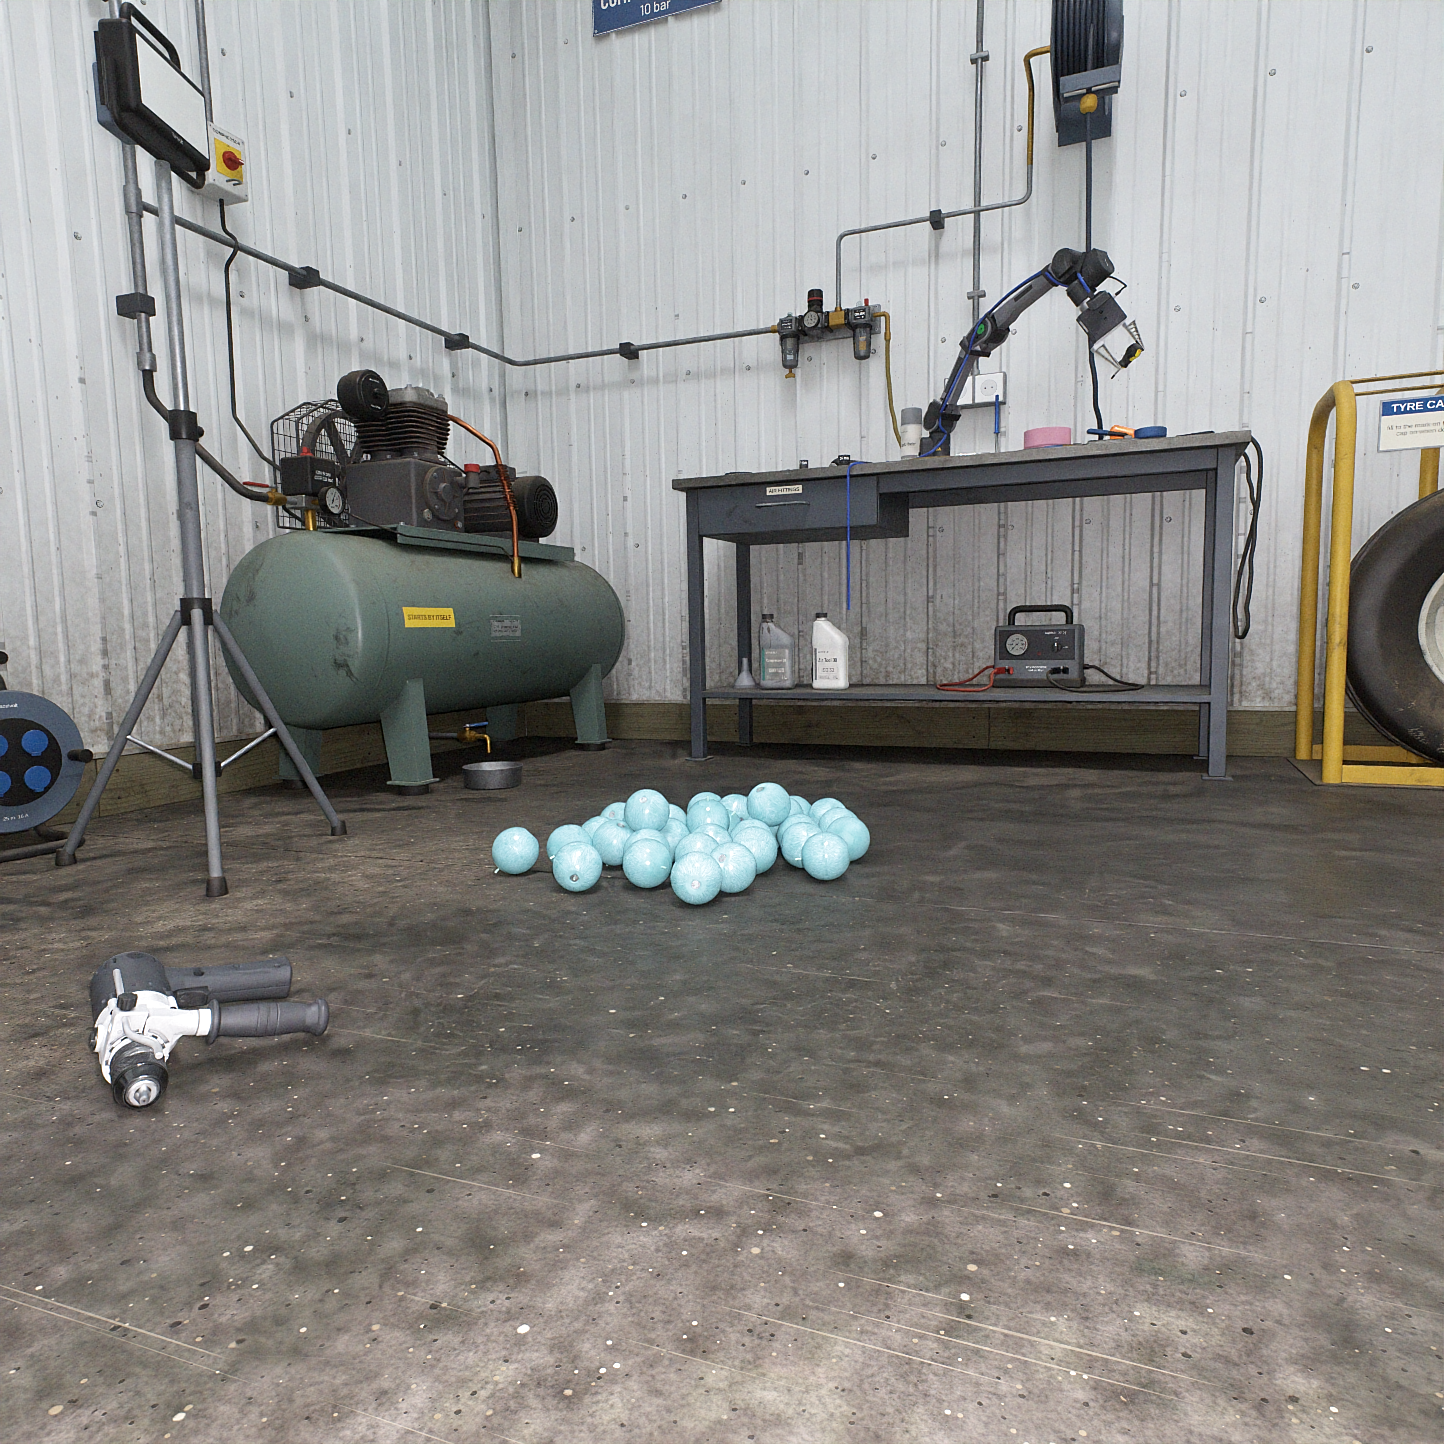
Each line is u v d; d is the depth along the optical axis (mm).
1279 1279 652
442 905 1560
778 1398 557
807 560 3564
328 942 1386
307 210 2987
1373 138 2847
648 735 3840
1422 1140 821
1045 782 2644
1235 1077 933
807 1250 684
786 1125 853
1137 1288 643
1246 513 3030
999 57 3187
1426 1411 547
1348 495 2455
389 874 1768
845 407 3465
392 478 2805
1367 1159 793
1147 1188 754
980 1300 633
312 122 3004
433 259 3514
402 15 3356
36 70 2274
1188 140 3013
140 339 2411
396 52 3336
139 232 2395
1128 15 3045
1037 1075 940
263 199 2840
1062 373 3195
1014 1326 610
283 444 2906
